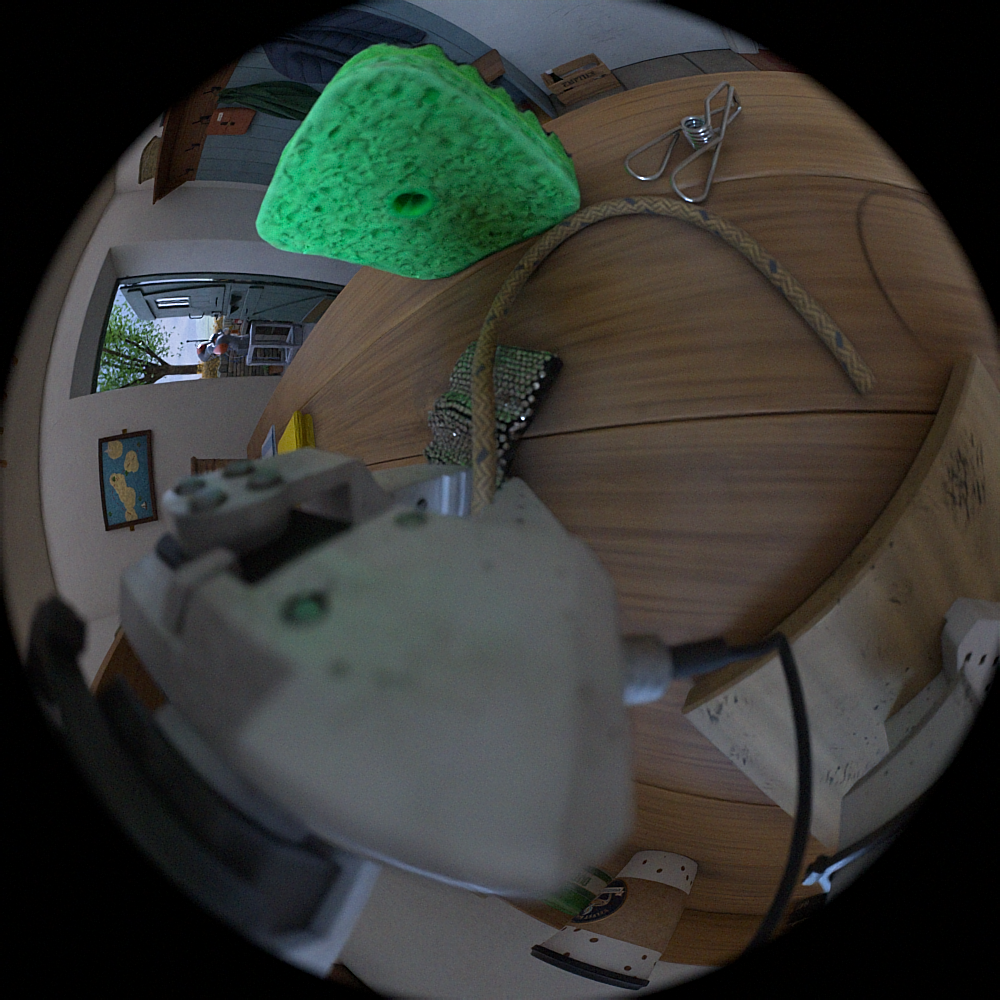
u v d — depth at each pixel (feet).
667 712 0.340
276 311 6.624
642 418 0.325
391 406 0.634
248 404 4.119
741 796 0.251
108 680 0.442
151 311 3.537
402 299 0.568
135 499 2.505
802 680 0.185
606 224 0.293
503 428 0.357
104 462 1.976
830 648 0.168
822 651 0.174
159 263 2.281
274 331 10.571
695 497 0.300
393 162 0.186
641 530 0.344
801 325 0.192
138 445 2.516
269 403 1.665
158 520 2.875
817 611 0.186
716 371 0.264
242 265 3.951
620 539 0.363
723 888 0.206
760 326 0.222
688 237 0.239
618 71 1.490
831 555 0.205
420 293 0.529
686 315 0.269
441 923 0.337
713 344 0.259
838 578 0.183
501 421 0.367
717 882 0.225
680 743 0.327
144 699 0.731
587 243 0.316
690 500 0.304
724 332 0.248
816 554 0.217
